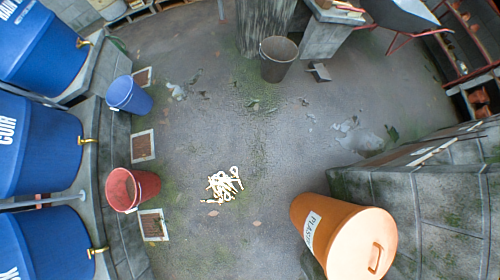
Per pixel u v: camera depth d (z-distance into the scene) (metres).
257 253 0.760
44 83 0.402
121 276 0.489
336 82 0.985
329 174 0.814
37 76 0.349
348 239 0.317
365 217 0.331
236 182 0.844
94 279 0.407
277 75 0.859
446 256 0.164
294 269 0.733
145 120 0.925
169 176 0.850
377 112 0.940
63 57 0.428
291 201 0.821
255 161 0.868
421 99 0.984
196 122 0.918
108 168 0.655
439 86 1.039
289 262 0.744
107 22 1.050
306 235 0.504
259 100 0.947
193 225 0.792
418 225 0.269
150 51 1.060
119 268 0.502
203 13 1.153
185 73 0.997
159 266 0.729
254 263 0.746
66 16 0.963
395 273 0.322
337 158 0.870
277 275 0.727
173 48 1.056
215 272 0.731
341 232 0.329
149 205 0.811
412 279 0.247
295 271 0.730
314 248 0.422
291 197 0.826
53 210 0.377
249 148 0.884
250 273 0.731
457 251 0.140
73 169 0.485
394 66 1.052
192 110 0.935
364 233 0.313
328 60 1.028
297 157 0.873
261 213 0.809
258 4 0.581
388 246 0.297
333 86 0.977
